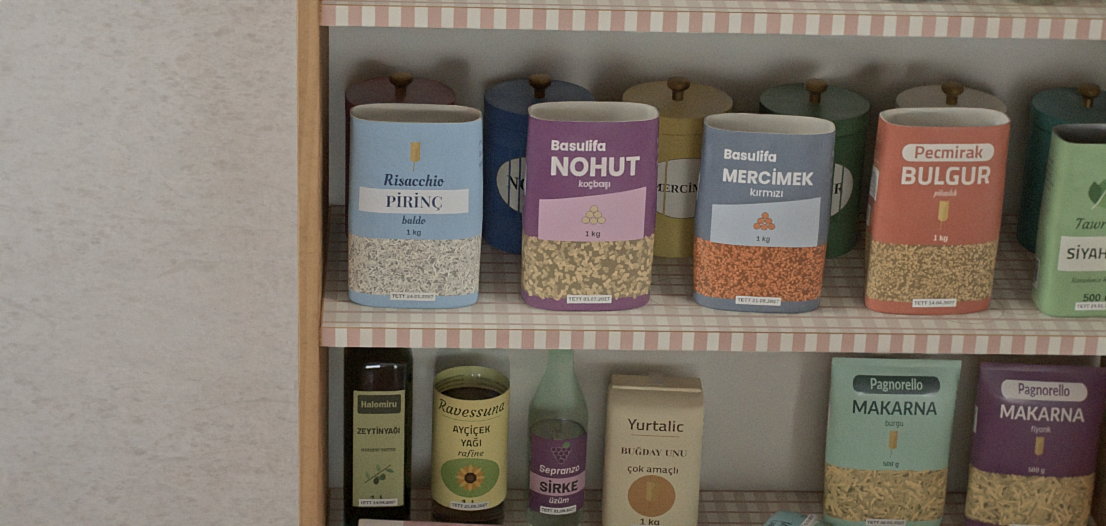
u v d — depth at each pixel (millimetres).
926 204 2385
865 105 2533
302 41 2242
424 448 2764
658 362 2736
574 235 2378
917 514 2717
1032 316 2441
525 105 2498
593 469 2785
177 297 2701
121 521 2807
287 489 2801
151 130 2623
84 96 2604
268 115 2622
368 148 2341
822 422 2775
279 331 2723
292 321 2719
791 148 2357
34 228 2660
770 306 2420
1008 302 2470
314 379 2377
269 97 2614
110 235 2668
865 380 2668
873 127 2637
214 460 2782
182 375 2738
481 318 2392
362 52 2576
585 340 2379
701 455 2785
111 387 2740
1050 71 2622
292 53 2596
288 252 2686
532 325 2381
